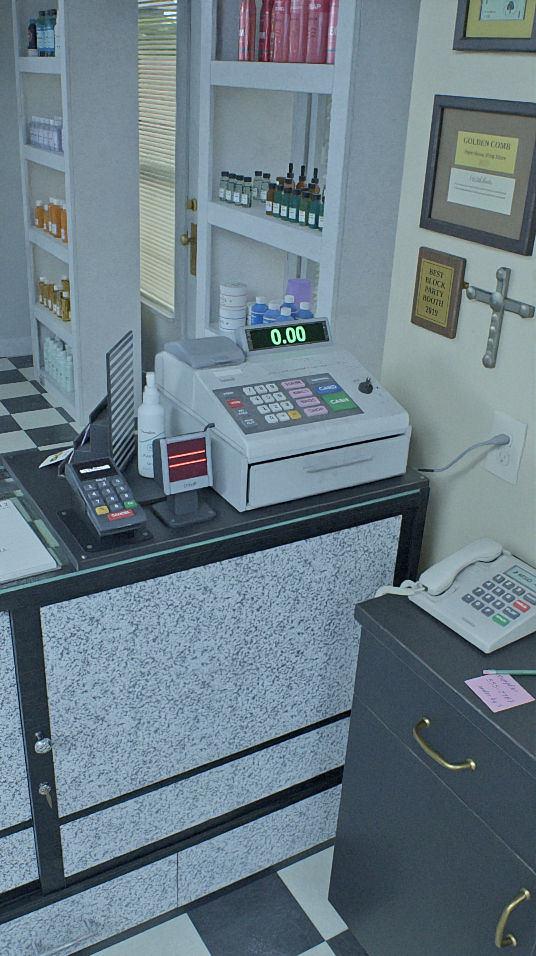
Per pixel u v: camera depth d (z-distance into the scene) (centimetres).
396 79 207.8
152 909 176.6
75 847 158.5
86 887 163.3
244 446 144.7
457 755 134.5
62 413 450.5
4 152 483.6
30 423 436.2
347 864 173.0
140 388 444.8
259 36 258.1
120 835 163.4
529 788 121.2
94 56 366.4
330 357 169.7
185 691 156.6
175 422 165.8
